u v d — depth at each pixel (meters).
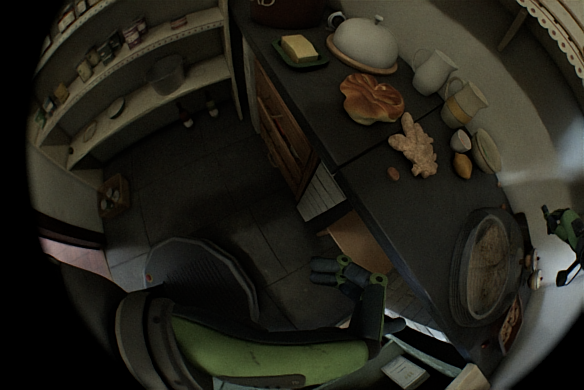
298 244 0.889
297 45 0.363
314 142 0.321
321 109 0.333
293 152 0.781
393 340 0.347
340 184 0.300
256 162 1.067
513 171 0.355
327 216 1.018
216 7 0.597
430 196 0.300
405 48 0.557
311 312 0.684
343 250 0.713
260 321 0.579
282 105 0.530
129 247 0.466
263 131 0.985
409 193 0.291
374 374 0.235
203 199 0.847
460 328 0.149
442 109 0.448
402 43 0.556
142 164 0.769
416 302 0.431
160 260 0.413
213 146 1.028
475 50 0.348
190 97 0.971
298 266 0.822
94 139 0.342
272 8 0.404
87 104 0.281
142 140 0.839
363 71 0.439
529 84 0.235
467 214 0.303
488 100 0.379
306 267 0.829
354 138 0.319
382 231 0.245
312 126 0.308
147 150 0.828
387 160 0.314
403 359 0.263
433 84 0.428
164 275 0.384
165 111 0.881
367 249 0.738
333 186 0.405
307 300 0.722
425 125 0.406
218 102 1.199
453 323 0.159
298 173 0.681
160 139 0.906
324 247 0.916
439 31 0.416
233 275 0.519
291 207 0.990
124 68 0.427
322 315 0.684
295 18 0.450
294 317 0.644
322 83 0.374
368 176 0.286
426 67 0.419
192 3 0.490
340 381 0.210
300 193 0.822
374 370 0.250
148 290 0.245
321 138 0.300
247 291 0.501
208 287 0.448
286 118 0.542
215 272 0.498
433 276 0.216
